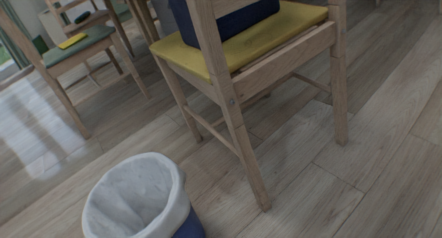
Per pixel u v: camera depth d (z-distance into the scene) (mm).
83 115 1547
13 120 1922
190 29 582
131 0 1494
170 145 1052
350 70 1083
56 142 1382
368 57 1118
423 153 663
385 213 578
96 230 502
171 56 632
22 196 1076
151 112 1316
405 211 562
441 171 600
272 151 859
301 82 1123
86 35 1231
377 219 575
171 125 1166
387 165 678
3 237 891
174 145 1044
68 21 3128
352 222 592
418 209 552
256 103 1104
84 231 489
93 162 1122
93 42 1148
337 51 600
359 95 941
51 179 1115
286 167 790
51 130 1527
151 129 1190
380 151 722
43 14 3027
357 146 765
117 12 3487
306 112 960
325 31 552
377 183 648
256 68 493
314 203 667
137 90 1588
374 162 701
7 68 3449
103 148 1186
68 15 3038
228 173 842
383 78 973
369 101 899
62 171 1139
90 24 1838
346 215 611
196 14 363
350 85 1004
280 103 1051
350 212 614
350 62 1130
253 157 583
